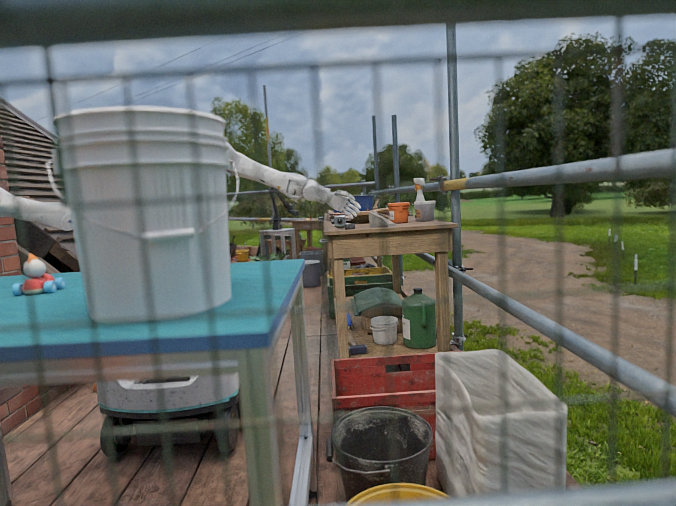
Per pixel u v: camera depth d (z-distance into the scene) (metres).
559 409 0.378
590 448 5.569
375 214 1.967
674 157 0.356
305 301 4.199
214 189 0.795
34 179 3.518
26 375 0.658
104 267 0.722
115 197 0.698
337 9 0.292
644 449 5.524
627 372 0.866
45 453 1.802
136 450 1.773
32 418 2.103
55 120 0.339
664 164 0.733
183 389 1.620
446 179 2.157
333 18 0.297
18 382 0.658
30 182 3.497
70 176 0.721
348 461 1.231
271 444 0.671
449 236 1.945
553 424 1.041
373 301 2.885
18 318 0.807
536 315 1.262
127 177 0.694
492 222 42.589
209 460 1.676
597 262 18.297
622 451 5.482
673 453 5.322
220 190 0.817
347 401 1.538
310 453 1.311
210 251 0.790
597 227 35.074
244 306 0.798
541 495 0.362
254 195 0.354
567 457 5.436
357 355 2.099
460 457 1.233
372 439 1.476
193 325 0.691
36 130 4.593
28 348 0.640
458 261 2.201
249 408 0.662
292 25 0.300
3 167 2.084
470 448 1.141
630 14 0.310
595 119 43.636
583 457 5.395
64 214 1.658
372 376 1.910
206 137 0.769
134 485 1.548
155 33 0.299
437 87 0.345
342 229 1.952
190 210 0.748
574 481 1.163
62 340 0.650
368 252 1.933
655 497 0.353
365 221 2.265
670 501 0.350
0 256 2.031
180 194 0.733
